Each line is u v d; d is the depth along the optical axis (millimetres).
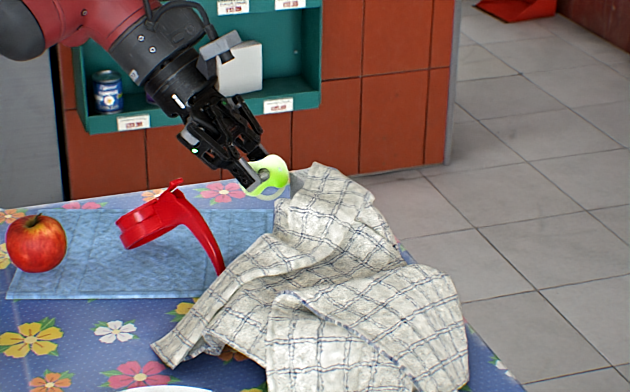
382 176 3354
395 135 3321
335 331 1125
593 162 3456
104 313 1297
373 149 3317
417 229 3069
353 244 1268
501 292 2791
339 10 3101
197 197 1554
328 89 3188
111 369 1203
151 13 1317
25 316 1290
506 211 3168
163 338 1240
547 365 2525
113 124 2866
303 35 3074
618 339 2620
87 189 3079
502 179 3346
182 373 1197
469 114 3780
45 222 1347
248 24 3027
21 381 1183
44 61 2897
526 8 4766
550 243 3011
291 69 3121
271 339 1127
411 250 2968
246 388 1176
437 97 3314
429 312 1175
